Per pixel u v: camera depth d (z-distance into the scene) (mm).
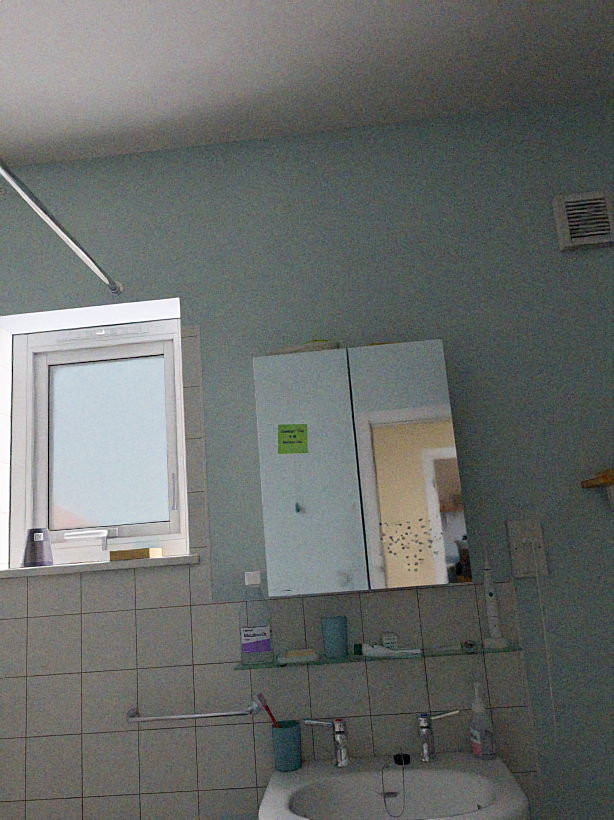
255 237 1967
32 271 2002
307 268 1934
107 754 1703
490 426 1798
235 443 1844
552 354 1825
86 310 1987
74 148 2013
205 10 1541
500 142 1968
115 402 2106
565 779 1608
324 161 2001
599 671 1651
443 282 1892
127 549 1972
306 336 1892
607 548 1710
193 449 1850
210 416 1865
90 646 1762
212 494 1819
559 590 1698
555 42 1730
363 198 1966
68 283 1985
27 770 1710
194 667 1730
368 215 1953
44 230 2028
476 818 1236
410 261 1913
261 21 1586
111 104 1832
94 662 1752
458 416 1810
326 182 1986
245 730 1688
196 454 1846
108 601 1782
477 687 1601
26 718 1737
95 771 1697
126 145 2018
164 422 2080
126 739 1706
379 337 1874
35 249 2017
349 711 1678
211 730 1695
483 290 1878
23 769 1711
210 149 2040
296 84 1811
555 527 1730
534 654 1671
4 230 2039
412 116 1987
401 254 1920
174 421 2062
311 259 1939
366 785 1518
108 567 1781
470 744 1641
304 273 1932
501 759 1550
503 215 1920
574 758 1616
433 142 1985
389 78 1816
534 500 1749
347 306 1900
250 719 1693
